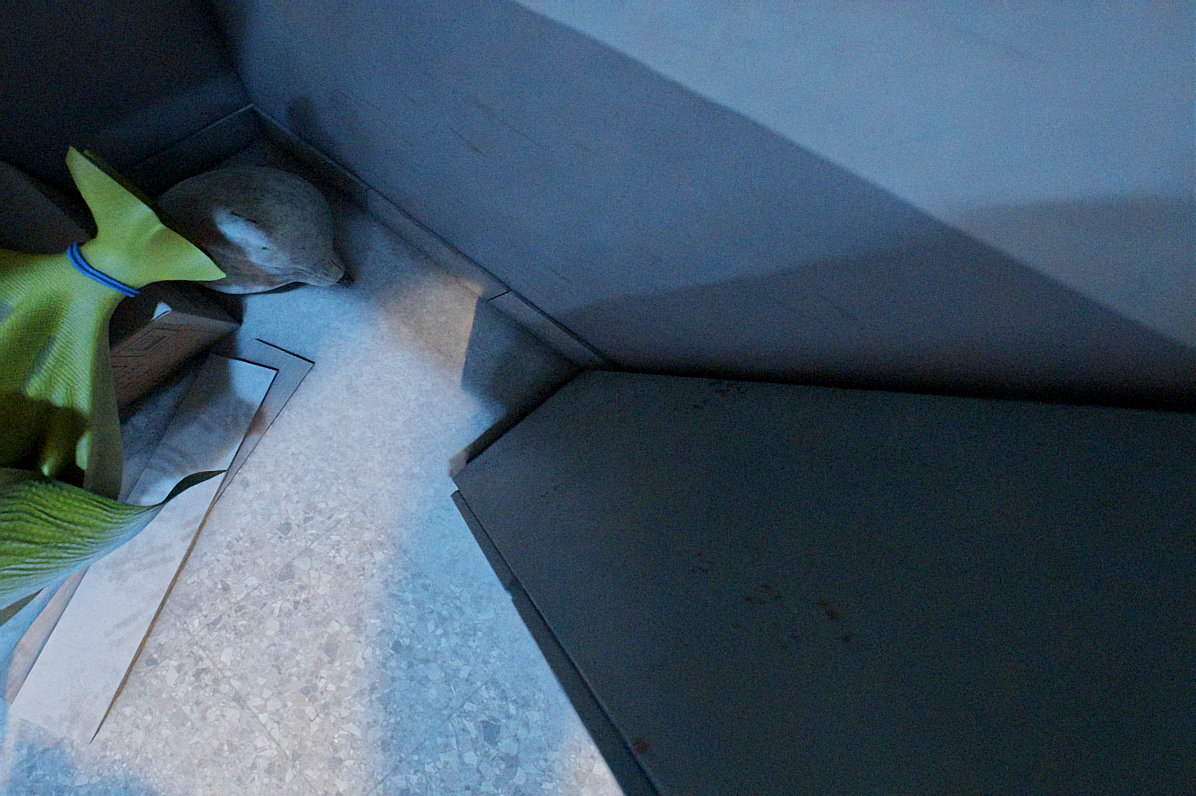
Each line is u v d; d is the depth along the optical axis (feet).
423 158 1.374
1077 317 0.520
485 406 1.904
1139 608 0.373
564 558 0.868
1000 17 0.381
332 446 1.860
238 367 1.884
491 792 1.447
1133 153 0.391
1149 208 0.411
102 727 1.536
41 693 1.487
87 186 0.868
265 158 2.429
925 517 0.535
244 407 1.821
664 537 0.758
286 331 2.055
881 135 0.508
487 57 0.837
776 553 0.610
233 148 2.385
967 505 0.518
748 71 0.550
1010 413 0.580
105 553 0.995
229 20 1.550
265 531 1.749
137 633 1.542
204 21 1.625
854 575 0.527
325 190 2.340
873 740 0.401
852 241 0.635
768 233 0.722
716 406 0.997
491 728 1.507
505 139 1.006
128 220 0.973
